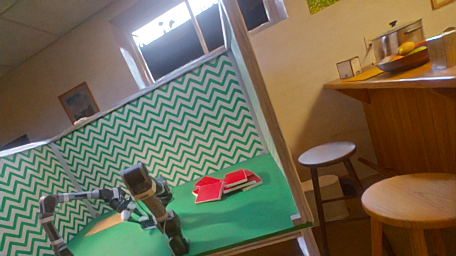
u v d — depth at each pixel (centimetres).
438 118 127.3
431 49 96.5
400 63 116.7
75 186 206.0
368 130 205.5
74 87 235.3
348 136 209.7
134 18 230.5
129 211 134.8
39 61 235.0
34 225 160.8
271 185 119.7
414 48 128.0
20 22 178.3
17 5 160.6
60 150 200.5
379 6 178.0
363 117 203.0
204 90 166.5
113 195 133.8
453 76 82.3
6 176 155.2
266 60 201.7
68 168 203.5
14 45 202.8
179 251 96.3
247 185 127.6
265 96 70.8
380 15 179.5
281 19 208.1
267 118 72.6
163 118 177.5
